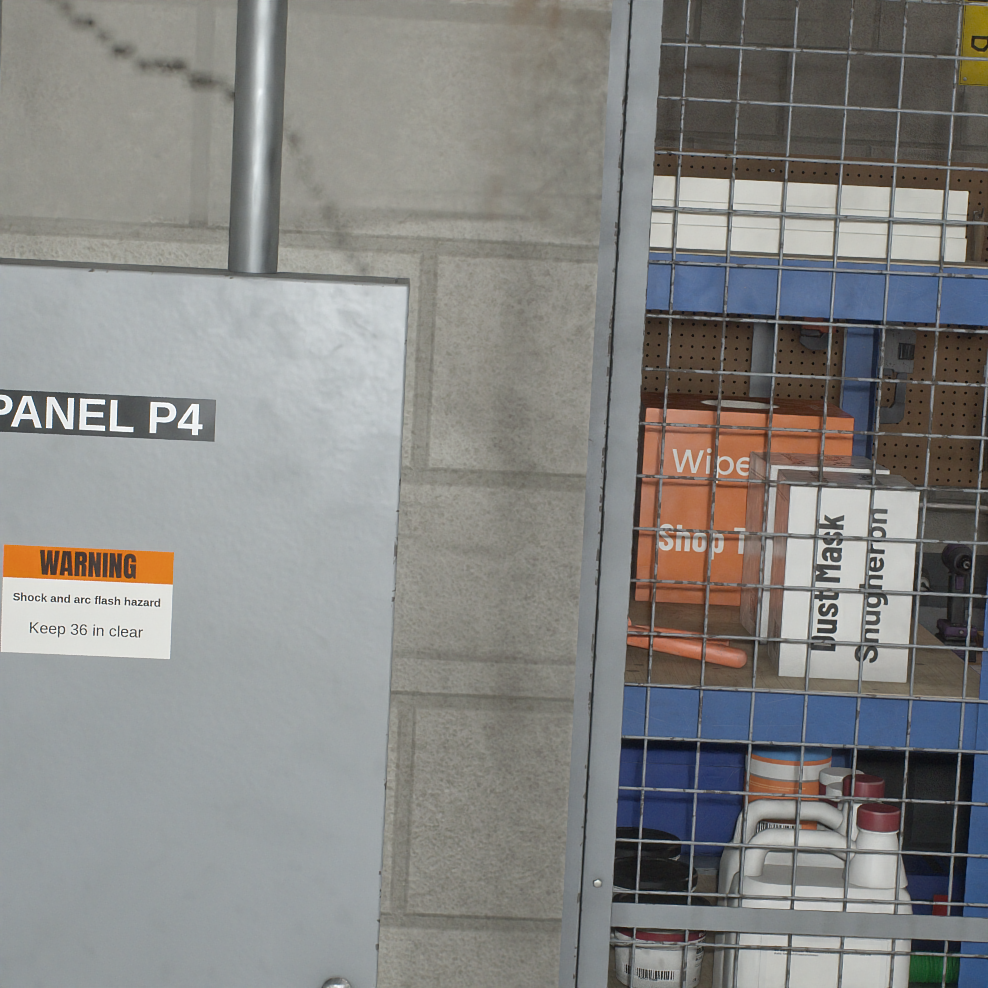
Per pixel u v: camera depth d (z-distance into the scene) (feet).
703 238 8.914
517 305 7.430
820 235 8.926
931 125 19.175
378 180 7.372
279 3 7.100
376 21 7.319
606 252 7.893
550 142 7.375
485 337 7.438
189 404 6.939
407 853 7.610
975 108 19.171
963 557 18.885
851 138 19.167
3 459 6.941
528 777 7.595
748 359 19.264
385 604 7.022
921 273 8.006
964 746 8.495
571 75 7.355
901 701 8.471
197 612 7.008
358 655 7.036
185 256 7.382
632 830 11.026
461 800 7.596
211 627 7.014
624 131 7.894
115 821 7.068
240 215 7.154
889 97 19.141
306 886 7.108
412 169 7.374
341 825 7.091
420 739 7.571
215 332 6.920
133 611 7.000
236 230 7.168
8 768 7.041
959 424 19.374
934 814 19.798
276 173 7.164
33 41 7.297
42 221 7.357
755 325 14.346
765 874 8.877
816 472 9.015
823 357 19.281
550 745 7.586
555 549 7.517
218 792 7.068
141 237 7.371
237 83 7.138
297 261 7.394
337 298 6.920
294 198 7.370
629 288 7.946
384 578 7.014
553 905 7.643
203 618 7.010
